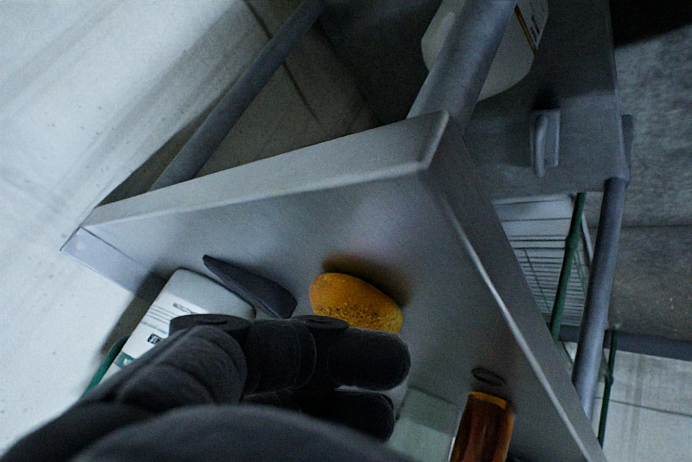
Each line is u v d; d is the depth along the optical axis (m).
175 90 0.665
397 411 0.791
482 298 0.221
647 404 1.620
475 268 0.197
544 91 0.765
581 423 0.413
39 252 0.535
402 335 0.346
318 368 0.088
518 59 0.556
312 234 0.244
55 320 0.552
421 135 0.162
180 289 0.464
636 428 1.596
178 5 0.662
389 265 0.235
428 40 0.590
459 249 0.187
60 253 0.553
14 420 0.522
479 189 0.190
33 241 0.530
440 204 0.165
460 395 0.453
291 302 0.384
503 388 0.356
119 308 0.615
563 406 0.346
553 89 0.754
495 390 0.372
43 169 0.534
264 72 0.698
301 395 0.096
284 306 0.374
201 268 0.454
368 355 0.086
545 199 1.314
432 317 0.278
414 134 0.166
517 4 0.544
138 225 0.407
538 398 0.337
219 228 0.307
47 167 0.538
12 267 0.514
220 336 0.069
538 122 0.767
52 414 0.554
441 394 0.493
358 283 0.261
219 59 0.724
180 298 0.457
